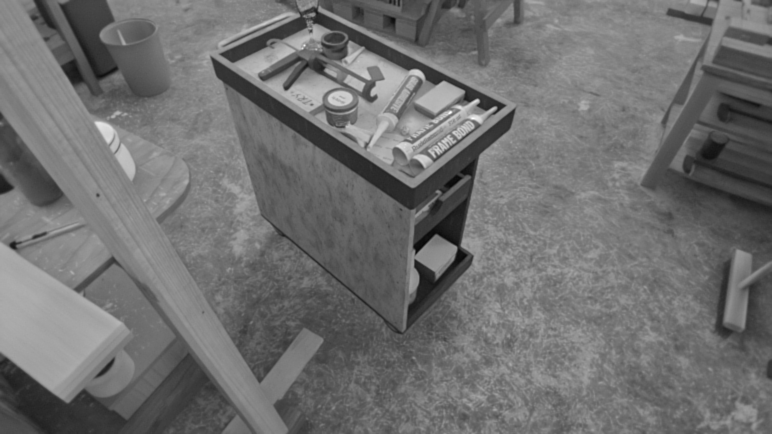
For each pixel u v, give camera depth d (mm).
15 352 659
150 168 959
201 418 1496
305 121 1157
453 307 1758
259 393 1196
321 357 1630
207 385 1564
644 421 1500
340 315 1734
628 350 1654
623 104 2567
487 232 1989
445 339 1677
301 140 1254
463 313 1743
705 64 1700
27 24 526
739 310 1652
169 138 2358
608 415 1512
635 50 2923
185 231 1980
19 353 658
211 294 1786
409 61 1338
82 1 2407
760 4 2958
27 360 651
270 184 1589
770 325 1720
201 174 2197
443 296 1789
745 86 1697
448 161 1056
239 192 2125
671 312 1752
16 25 518
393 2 2885
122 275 1363
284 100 1191
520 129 2423
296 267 1868
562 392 1558
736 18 1789
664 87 2673
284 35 1465
